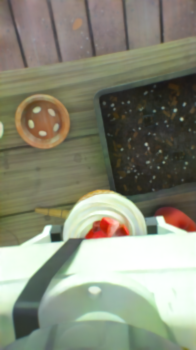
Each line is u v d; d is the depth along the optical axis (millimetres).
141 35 1284
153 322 138
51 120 516
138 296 135
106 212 222
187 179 530
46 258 181
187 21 1281
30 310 126
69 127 509
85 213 223
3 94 502
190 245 178
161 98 482
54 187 564
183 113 491
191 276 156
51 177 557
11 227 587
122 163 505
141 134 497
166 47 495
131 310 137
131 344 85
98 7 1240
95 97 459
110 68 499
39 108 503
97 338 88
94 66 497
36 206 575
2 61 1284
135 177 517
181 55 501
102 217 223
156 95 479
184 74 457
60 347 87
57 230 237
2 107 509
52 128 521
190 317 129
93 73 500
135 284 137
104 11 1246
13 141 530
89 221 222
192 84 472
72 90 507
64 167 552
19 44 1269
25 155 540
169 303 135
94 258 175
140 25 1272
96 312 137
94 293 140
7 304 132
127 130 494
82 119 524
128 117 487
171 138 503
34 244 216
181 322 128
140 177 519
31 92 504
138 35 1283
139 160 510
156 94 479
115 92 473
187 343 129
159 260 167
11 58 1282
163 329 138
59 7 1232
